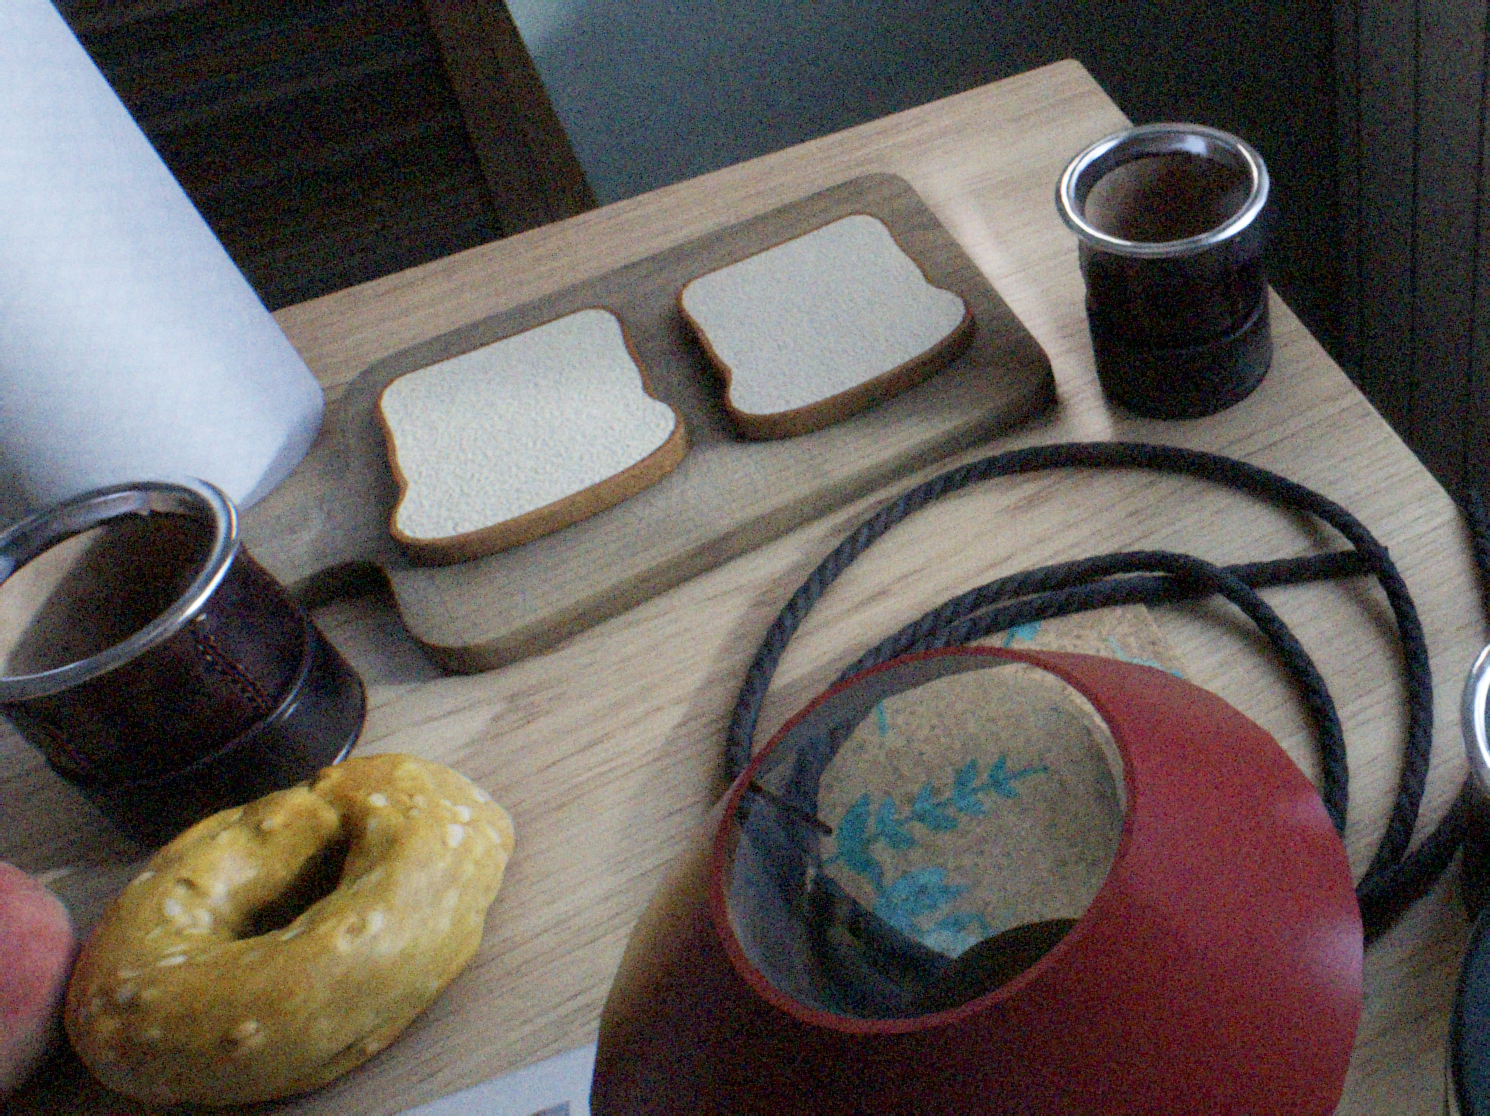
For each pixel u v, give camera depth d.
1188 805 0.278
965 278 0.710
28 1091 0.463
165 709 0.482
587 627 0.586
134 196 0.563
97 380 0.563
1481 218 1.238
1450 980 0.491
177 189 0.596
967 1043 0.239
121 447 0.581
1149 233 0.686
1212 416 0.671
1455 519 0.630
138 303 0.567
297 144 2.034
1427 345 1.426
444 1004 0.483
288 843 0.486
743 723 0.544
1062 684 0.566
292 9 2.277
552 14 0.975
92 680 0.456
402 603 0.574
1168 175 0.666
